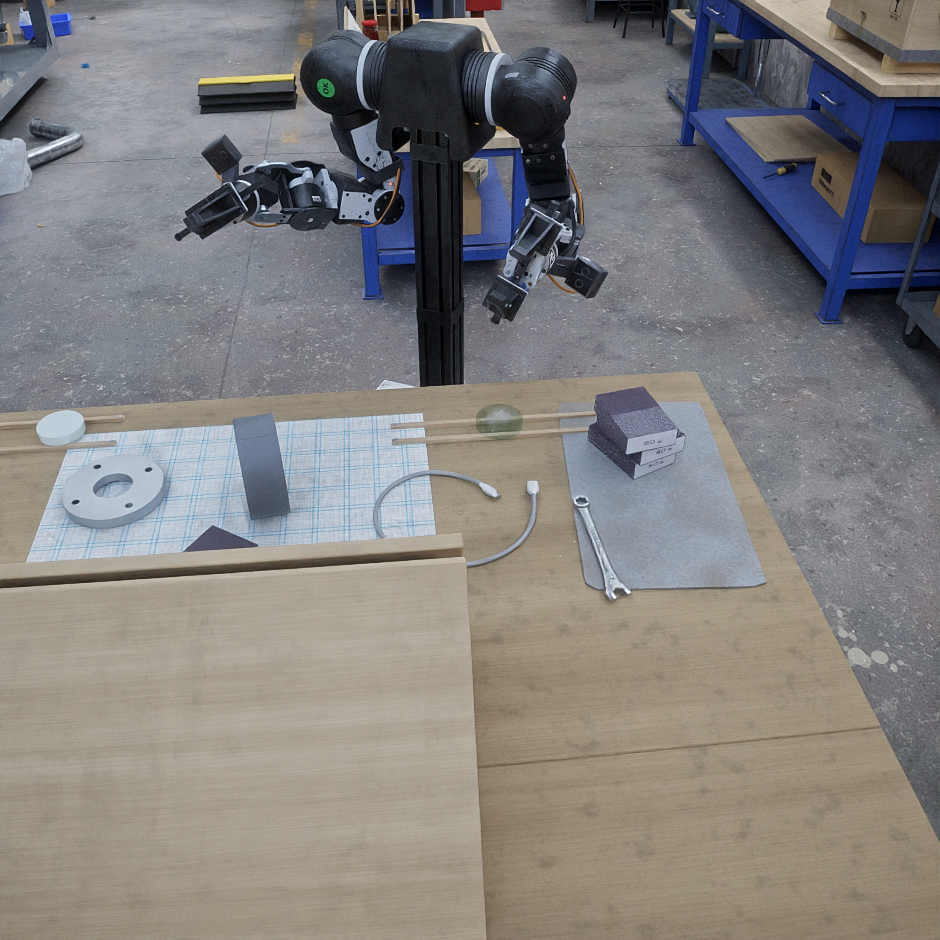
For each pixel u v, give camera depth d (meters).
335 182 1.472
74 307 3.193
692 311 3.152
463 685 0.697
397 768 0.703
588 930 0.757
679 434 1.196
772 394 2.766
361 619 0.682
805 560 2.220
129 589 0.664
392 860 0.715
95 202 3.900
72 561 0.682
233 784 0.694
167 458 1.245
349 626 0.682
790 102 4.732
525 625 1.018
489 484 1.204
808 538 2.280
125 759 0.684
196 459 1.243
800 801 0.848
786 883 0.786
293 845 0.706
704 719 0.920
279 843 0.705
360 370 2.870
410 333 3.041
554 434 1.282
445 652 0.692
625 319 3.109
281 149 4.361
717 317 3.120
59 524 1.143
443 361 1.608
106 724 0.678
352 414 1.325
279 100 4.785
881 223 3.162
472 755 0.707
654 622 1.020
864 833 0.821
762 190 3.570
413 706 0.696
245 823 0.700
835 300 3.044
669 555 1.097
